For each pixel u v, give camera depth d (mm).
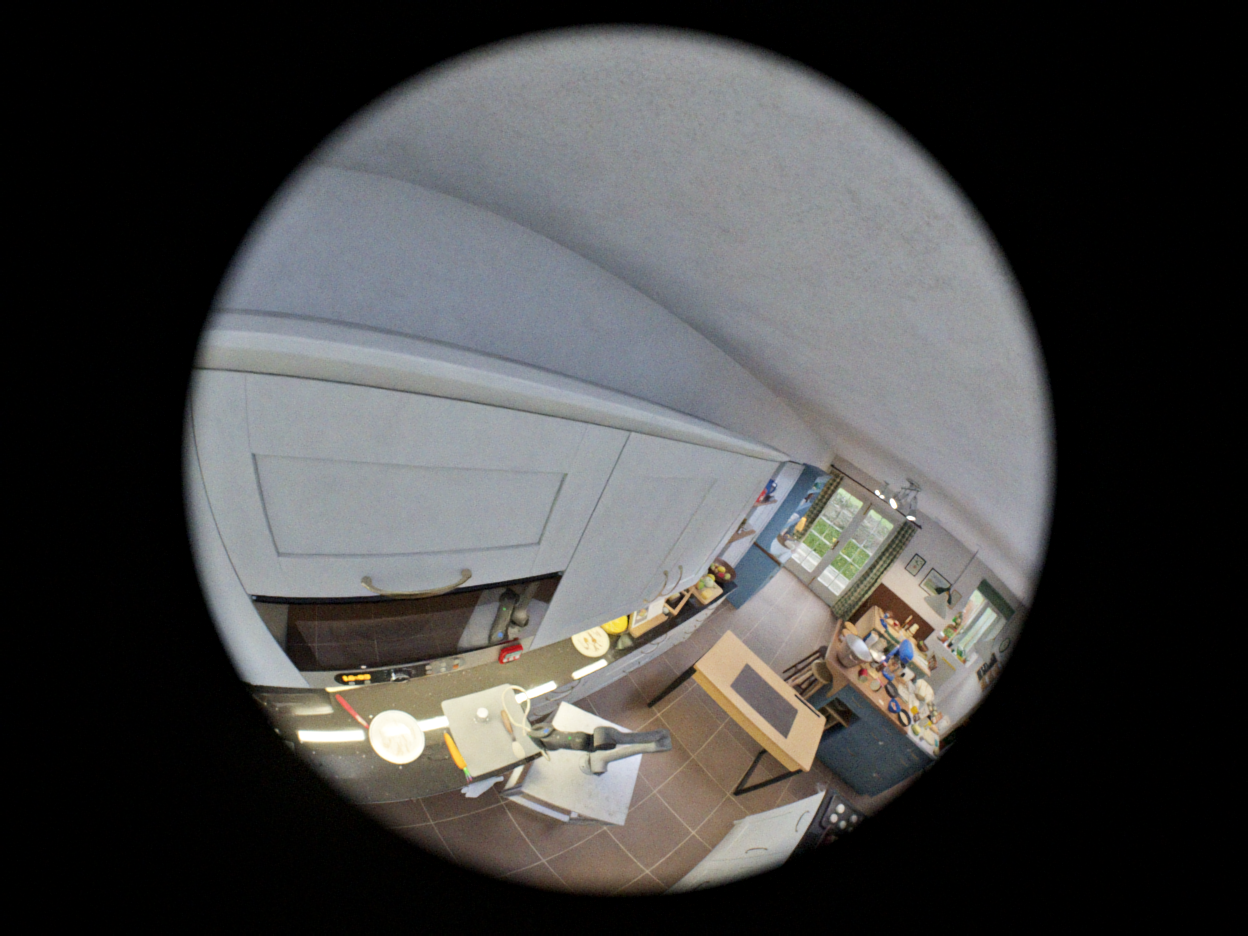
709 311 611
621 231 368
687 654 2459
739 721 1329
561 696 1285
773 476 2372
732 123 102
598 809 638
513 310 578
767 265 279
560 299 624
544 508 463
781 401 1669
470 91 98
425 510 334
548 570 552
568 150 190
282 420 171
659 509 693
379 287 390
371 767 391
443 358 243
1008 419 150
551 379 353
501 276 520
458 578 420
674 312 798
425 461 297
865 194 100
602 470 485
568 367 740
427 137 166
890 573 3521
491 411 317
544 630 695
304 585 247
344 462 240
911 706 1253
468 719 744
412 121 127
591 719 1024
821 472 3046
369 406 229
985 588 2094
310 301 312
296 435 187
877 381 401
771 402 1584
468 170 259
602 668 1335
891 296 181
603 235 410
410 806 582
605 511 554
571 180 252
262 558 191
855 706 1439
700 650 2556
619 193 255
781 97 63
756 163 131
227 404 117
